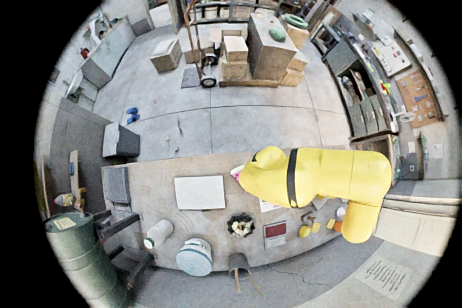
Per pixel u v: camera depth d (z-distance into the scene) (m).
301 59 1.058
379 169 0.098
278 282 0.359
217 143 1.334
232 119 1.378
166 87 1.264
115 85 1.074
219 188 0.463
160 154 1.216
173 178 0.449
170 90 1.273
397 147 0.941
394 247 0.209
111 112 1.068
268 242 0.487
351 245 0.438
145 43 1.189
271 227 0.485
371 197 0.107
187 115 1.297
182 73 1.310
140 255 0.367
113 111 1.078
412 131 0.659
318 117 1.583
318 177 0.168
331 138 1.598
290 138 1.477
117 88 1.088
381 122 0.969
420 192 0.369
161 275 0.341
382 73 0.892
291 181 0.172
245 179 0.245
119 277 0.132
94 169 0.552
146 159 1.178
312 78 1.645
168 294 0.234
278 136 1.452
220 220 0.468
